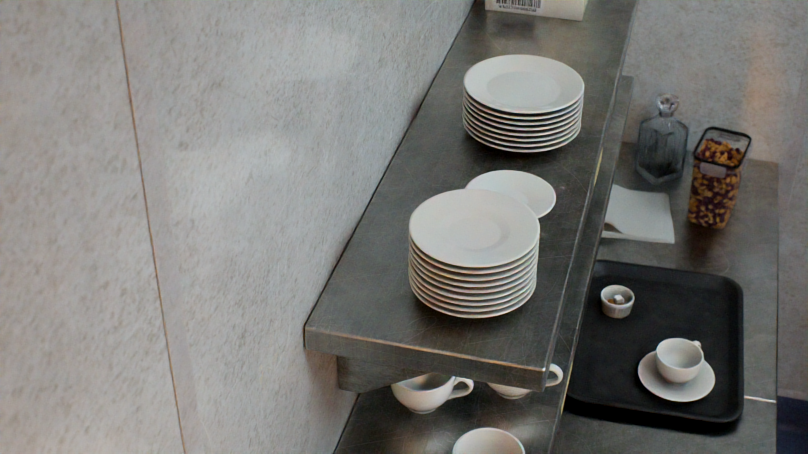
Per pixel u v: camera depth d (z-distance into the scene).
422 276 1.323
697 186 2.657
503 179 1.549
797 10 2.731
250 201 1.094
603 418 2.188
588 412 2.201
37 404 0.755
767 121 2.904
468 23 1.972
